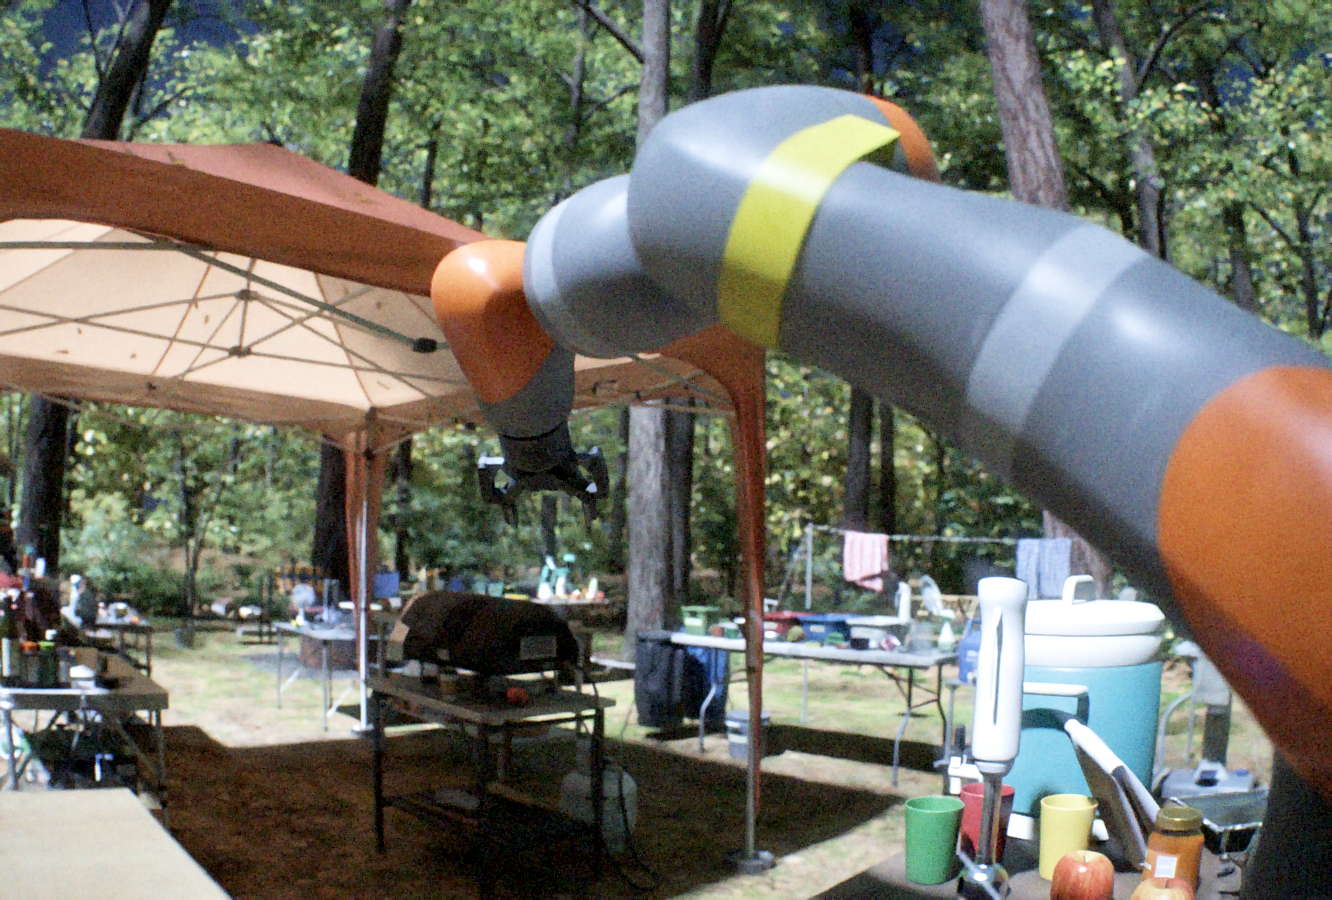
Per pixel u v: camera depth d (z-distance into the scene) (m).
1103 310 0.349
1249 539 0.271
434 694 3.080
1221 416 0.295
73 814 0.361
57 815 0.353
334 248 2.130
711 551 23.731
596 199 0.625
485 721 2.786
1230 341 0.309
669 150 0.448
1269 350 0.297
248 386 4.815
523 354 0.808
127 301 3.707
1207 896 0.834
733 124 0.445
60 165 1.554
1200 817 0.852
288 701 6.162
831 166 0.416
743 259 0.428
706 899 2.985
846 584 16.099
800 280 0.419
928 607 4.998
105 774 1.909
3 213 1.455
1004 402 0.379
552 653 3.216
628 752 5.428
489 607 3.162
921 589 5.021
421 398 5.157
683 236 0.445
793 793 4.513
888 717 6.754
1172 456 0.309
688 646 5.626
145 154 2.291
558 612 15.897
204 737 4.681
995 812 0.946
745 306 0.443
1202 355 0.313
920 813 0.999
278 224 2.004
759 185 0.418
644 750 5.497
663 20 11.072
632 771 4.934
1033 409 0.368
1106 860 0.849
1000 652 0.951
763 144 0.431
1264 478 0.271
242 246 1.930
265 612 9.244
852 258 0.404
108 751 2.108
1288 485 0.261
